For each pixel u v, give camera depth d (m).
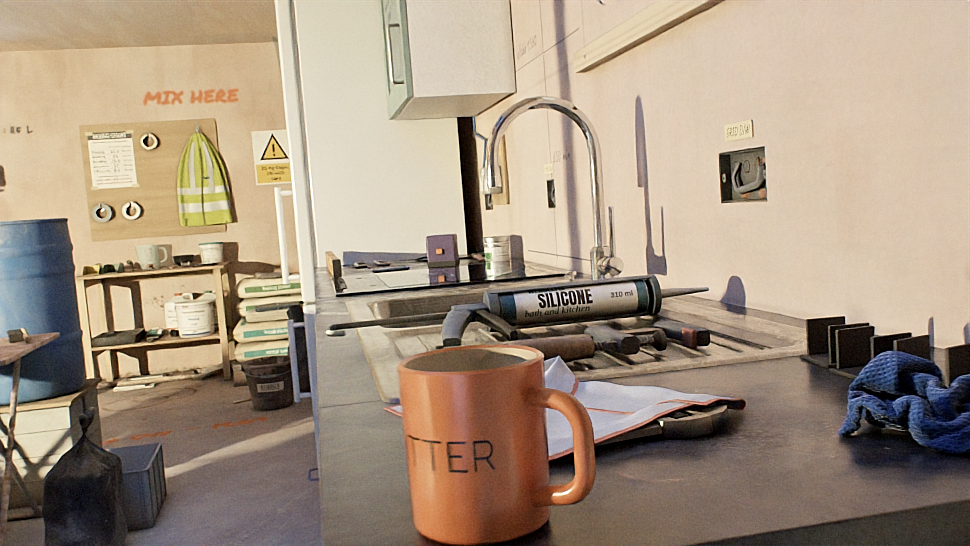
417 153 3.031
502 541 0.445
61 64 6.064
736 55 1.208
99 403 5.424
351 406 0.792
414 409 0.450
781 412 0.662
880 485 0.491
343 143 2.977
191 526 3.088
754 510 0.468
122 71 6.148
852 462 0.534
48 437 3.451
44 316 3.472
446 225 3.068
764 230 1.176
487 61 2.429
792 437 0.595
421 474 0.453
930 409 0.554
